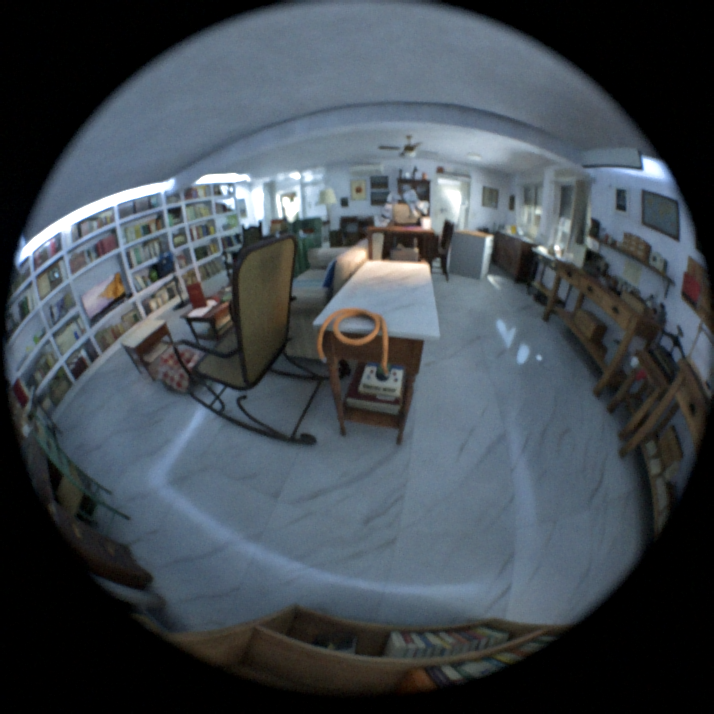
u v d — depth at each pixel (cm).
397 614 38.4
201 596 30.5
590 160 73.4
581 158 86.2
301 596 46.1
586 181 121.7
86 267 122.6
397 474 99.0
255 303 83.5
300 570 57.6
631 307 73.0
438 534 70.2
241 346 81.2
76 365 124.6
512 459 95.0
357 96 113.6
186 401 137.9
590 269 142.7
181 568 40.1
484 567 50.4
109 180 74.1
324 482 96.5
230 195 394.5
